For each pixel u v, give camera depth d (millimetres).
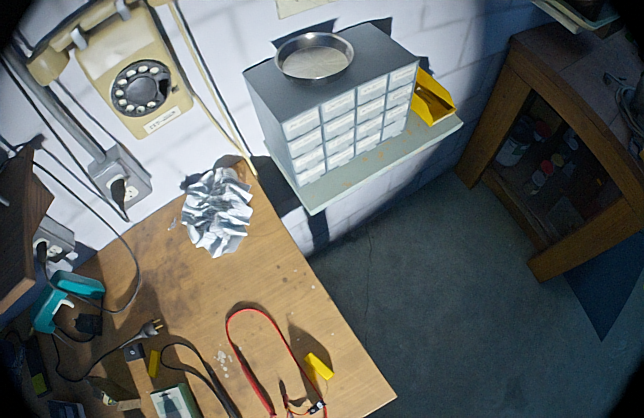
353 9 490
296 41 469
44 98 275
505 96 1003
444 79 853
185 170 597
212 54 427
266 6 405
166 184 594
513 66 882
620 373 989
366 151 629
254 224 602
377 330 1314
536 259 1272
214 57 434
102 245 601
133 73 327
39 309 400
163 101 385
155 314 536
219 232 556
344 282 1417
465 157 1451
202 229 600
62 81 295
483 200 1532
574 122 759
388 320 1328
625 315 1134
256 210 614
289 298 539
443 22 631
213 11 366
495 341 1229
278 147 549
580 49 794
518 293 1310
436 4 568
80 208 484
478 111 1205
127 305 540
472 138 1326
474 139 1317
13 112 262
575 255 1001
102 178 428
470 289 1349
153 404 434
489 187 1446
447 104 653
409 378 1208
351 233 1513
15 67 210
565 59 759
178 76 381
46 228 416
